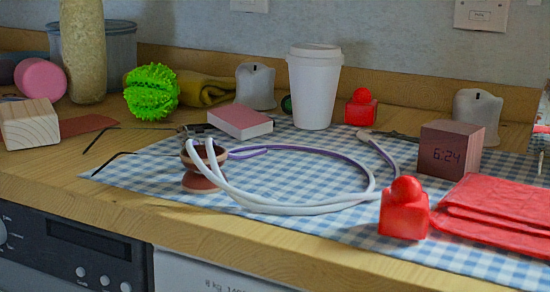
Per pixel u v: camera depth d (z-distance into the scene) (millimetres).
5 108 837
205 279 692
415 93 1089
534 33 989
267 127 907
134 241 747
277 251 580
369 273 538
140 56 1370
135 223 663
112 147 850
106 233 767
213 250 619
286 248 577
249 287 664
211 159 671
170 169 770
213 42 1291
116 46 1147
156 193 693
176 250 645
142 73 944
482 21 1009
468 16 1017
